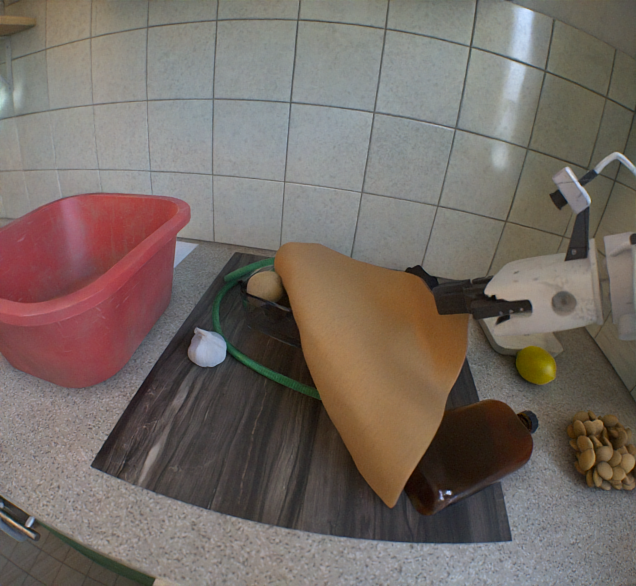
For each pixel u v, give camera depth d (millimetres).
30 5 448
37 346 289
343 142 569
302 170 607
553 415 375
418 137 541
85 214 517
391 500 261
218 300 520
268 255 690
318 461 317
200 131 591
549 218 566
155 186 665
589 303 201
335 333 346
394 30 452
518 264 288
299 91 531
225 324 488
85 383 346
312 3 444
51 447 276
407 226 632
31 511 212
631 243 171
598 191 512
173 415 343
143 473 278
